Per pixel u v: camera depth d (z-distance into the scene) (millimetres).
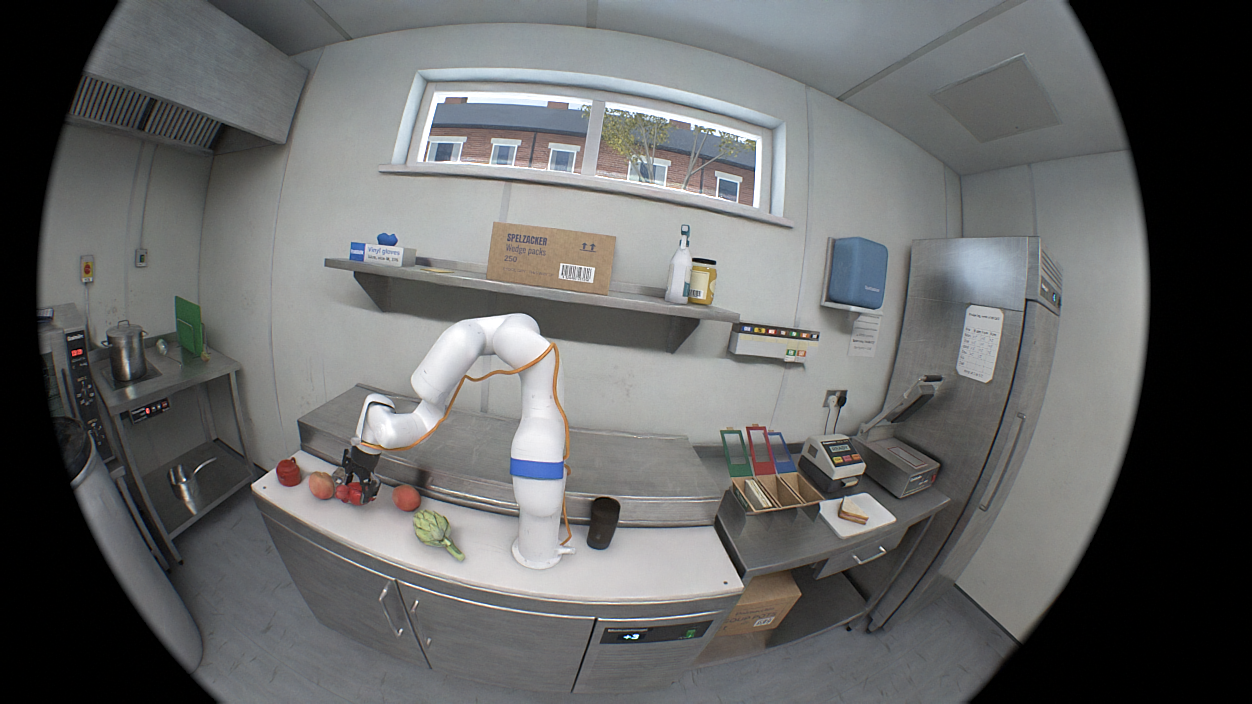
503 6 1029
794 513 792
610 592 584
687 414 1297
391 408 665
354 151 1164
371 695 402
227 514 842
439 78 1239
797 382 1309
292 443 1249
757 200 1384
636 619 589
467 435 1038
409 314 1227
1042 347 493
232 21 472
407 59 1140
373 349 1231
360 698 362
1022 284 552
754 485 898
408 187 1190
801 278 1271
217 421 1219
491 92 1294
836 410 1333
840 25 748
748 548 713
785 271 1269
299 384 1228
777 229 1255
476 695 585
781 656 766
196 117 774
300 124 1133
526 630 571
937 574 553
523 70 1185
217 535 666
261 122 889
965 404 774
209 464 930
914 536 748
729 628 848
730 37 1056
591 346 1261
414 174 1187
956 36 445
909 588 640
